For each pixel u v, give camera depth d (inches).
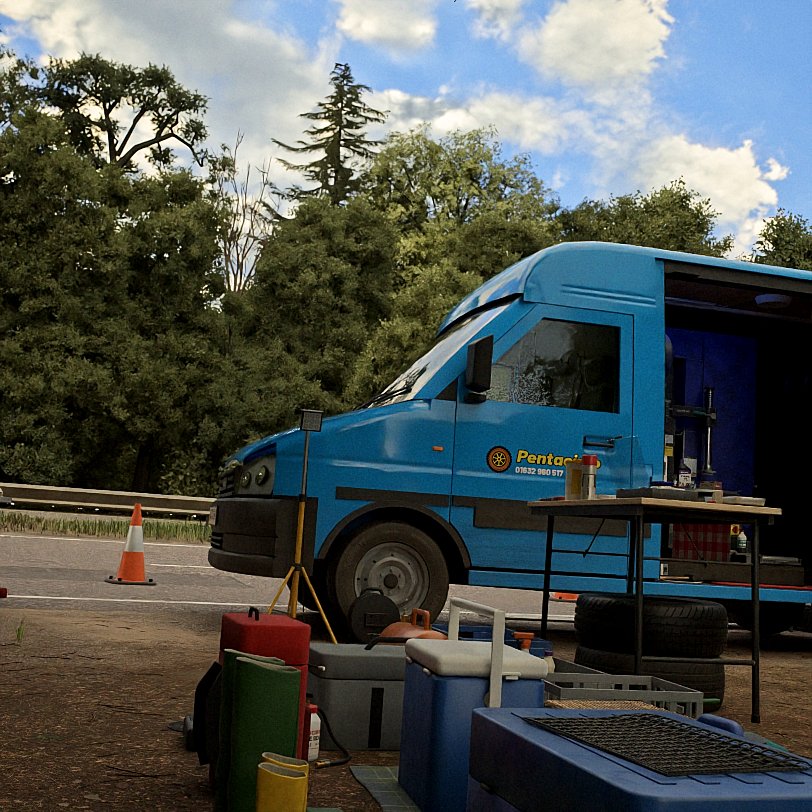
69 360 1200.89
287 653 91.72
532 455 238.26
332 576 225.44
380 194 1855.60
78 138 1680.01
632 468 244.61
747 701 174.50
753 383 307.39
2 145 1220.35
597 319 248.15
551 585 236.34
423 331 1367.01
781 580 265.75
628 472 244.19
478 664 90.70
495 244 1661.76
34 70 1564.25
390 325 1410.83
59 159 1228.54
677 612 158.02
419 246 1743.43
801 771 63.71
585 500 167.60
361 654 116.83
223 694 78.99
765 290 267.51
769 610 333.69
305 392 1419.00
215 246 1396.22
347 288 1507.06
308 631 93.15
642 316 251.50
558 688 122.62
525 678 91.94
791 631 351.27
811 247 1903.34
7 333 1232.79
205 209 1402.01
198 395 1348.74
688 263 259.39
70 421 1265.84
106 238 1264.93
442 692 89.99
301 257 1511.23
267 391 1354.85
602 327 273.16
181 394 1320.35
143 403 1307.84
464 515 232.46
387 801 93.42
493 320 243.69
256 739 73.65
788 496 295.94
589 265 250.28
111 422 1296.29
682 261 271.56
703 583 252.72
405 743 98.98
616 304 250.19
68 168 1237.07
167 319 1357.54
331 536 223.58
